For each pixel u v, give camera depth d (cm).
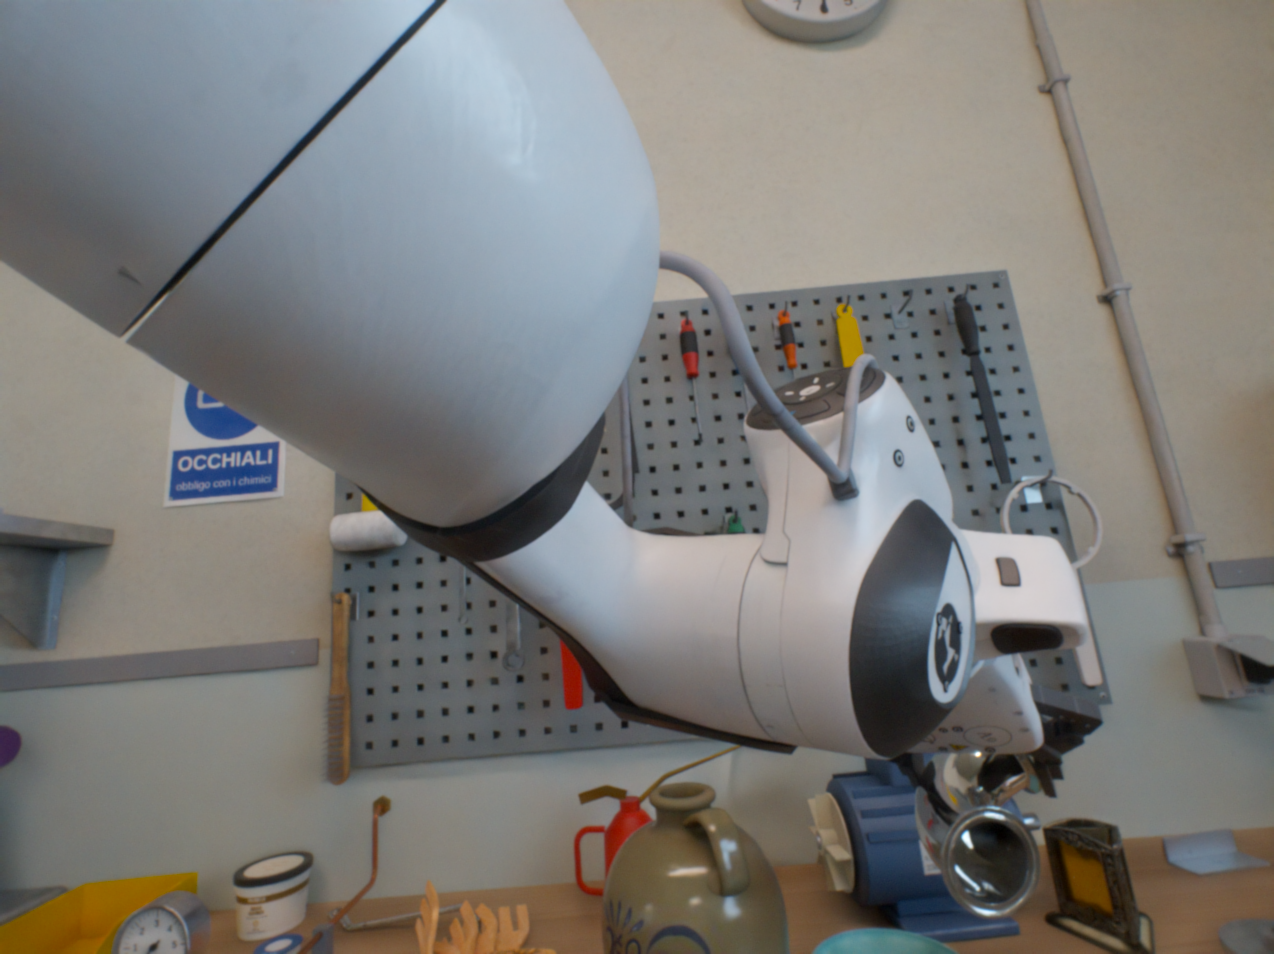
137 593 98.1
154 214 8.2
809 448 19.6
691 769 89.7
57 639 96.9
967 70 114.9
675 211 110.3
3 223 8.5
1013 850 39.0
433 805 89.8
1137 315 103.0
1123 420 99.1
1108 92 112.8
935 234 107.6
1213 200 107.3
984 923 65.4
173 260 8.6
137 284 9.0
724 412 99.8
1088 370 101.2
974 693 36.7
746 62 116.9
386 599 94.8
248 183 8.1
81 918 81.8
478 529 18.0
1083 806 87.0
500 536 18.5
